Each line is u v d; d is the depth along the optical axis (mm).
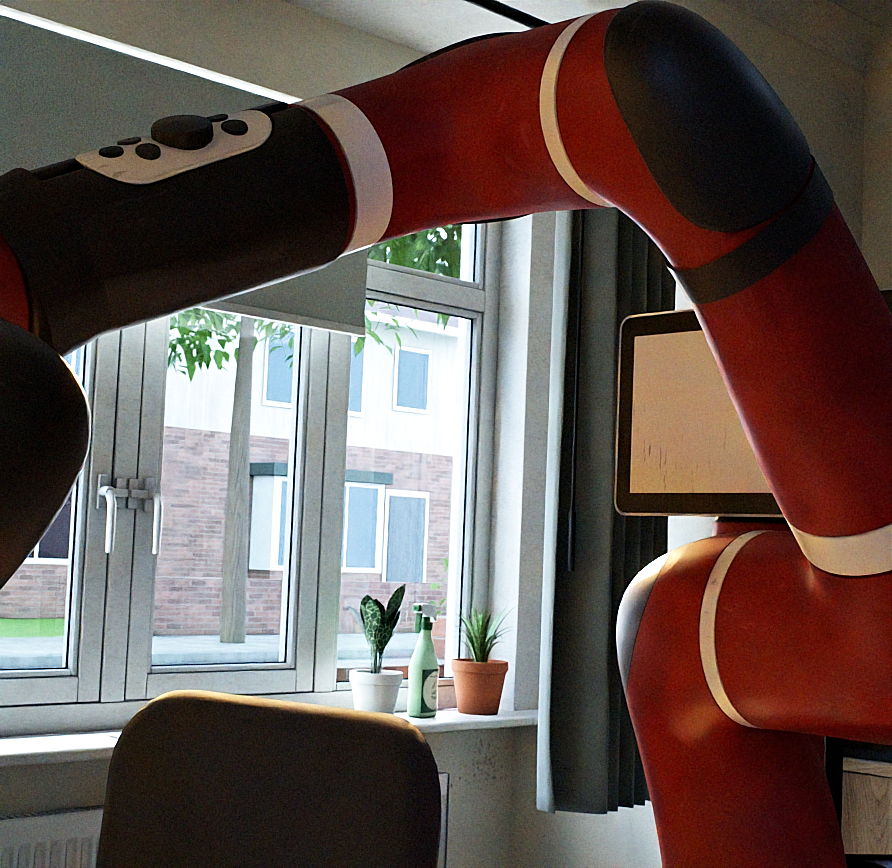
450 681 3745
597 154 773
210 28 3141
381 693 3371
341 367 3506
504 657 3785
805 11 3612
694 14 771
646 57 748
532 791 3683
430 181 838
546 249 3881
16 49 2813
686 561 1045
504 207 863
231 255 768
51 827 2762
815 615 941
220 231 758
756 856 1073
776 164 768
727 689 1004
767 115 769
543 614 3146
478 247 3868
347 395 3528
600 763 3092
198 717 1489
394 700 3397
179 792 1479
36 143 2837
